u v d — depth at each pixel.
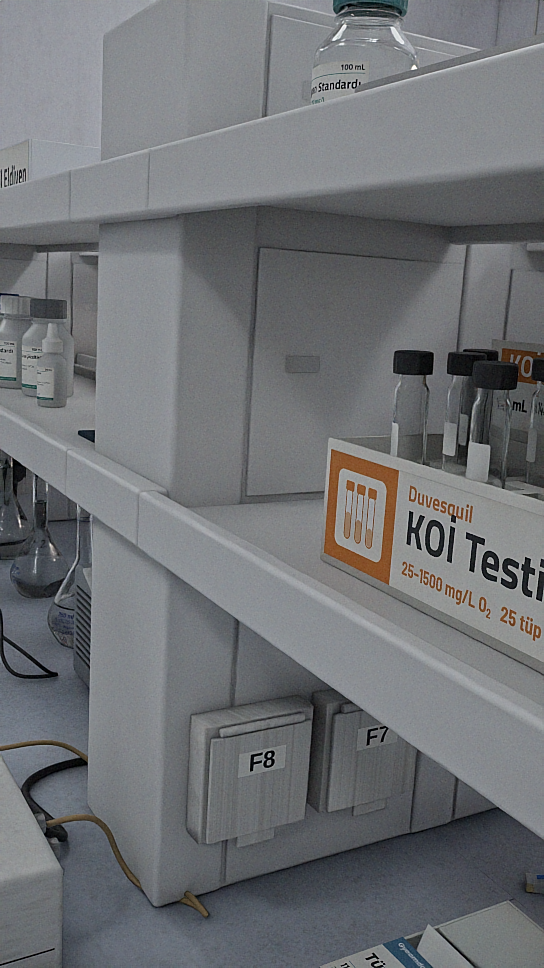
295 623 0.391
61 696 0.914
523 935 0.494
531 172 0.266
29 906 0.507
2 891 0.497
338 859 0.677
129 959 0.565
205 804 0.586
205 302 0.539
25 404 0.968
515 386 0.372
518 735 0.279
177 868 0.611
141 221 0.570
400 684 0.329
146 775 0.608
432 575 0.389
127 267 0.595
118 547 0.634
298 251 0.563
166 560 0.510
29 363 1.016
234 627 0.596
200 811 0.586
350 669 0.356
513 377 0.369
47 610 1.148
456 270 0.624
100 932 0.586
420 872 0.668
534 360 0.426
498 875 0.670
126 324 0.601
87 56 4.154
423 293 0.614
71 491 0.654
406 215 0.550
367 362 0.604
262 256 0.551
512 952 0.480
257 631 0.421
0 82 4.001
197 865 0.618
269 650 0.612
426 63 0.579
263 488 0.585
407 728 0.326
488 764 0.291
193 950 0.576
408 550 0.402
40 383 0.949
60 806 0.724
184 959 0.567
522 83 0.265
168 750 0.589
